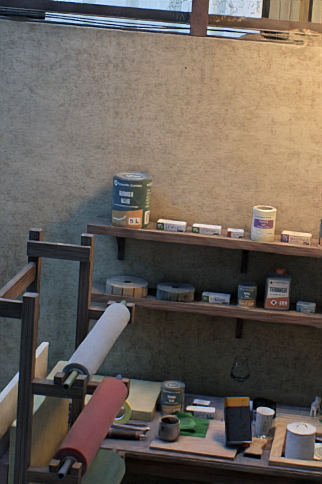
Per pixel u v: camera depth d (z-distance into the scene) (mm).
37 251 5121
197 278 6020
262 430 5675
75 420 5260
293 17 5847
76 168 5993
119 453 5282
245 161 5892
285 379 6059
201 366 6096
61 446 4512
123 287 5854
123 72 5884
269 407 5739
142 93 5891
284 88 5809
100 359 4590
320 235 5763
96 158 5973
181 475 5478
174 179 5947
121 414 5755
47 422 4838
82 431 4616
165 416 5824
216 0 5895
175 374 6119
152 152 5936
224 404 5559
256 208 5786
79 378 4333
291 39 5788
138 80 5882
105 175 5982
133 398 5874
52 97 5945
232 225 5954
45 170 6012
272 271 5971
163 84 5872
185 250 6002
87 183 6000
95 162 5977
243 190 5917
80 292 5157
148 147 5934
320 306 5963
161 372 6126
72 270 6086
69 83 5923
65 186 6015
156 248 6017
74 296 6108
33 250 5122
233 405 5534
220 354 6074
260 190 5908
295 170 5872
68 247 5103
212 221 5961
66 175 6005
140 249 6027
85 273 5140
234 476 5451
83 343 4639
